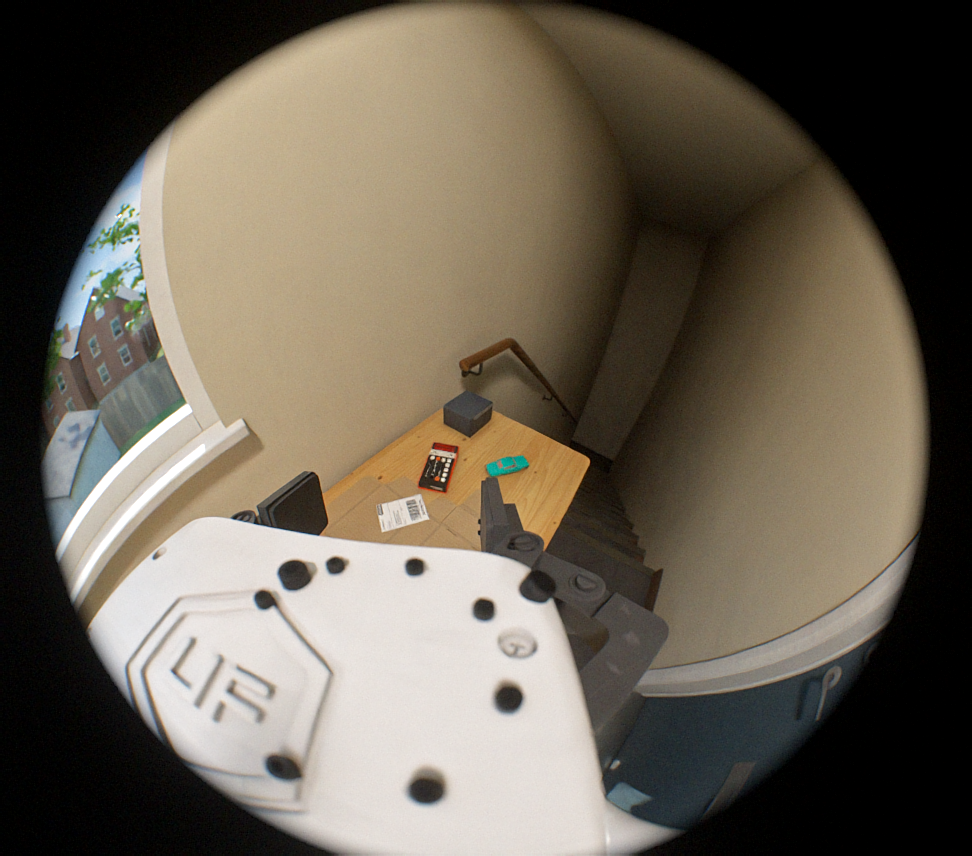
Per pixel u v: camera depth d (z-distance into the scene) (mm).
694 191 1219
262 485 433
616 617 50
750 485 698
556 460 752
